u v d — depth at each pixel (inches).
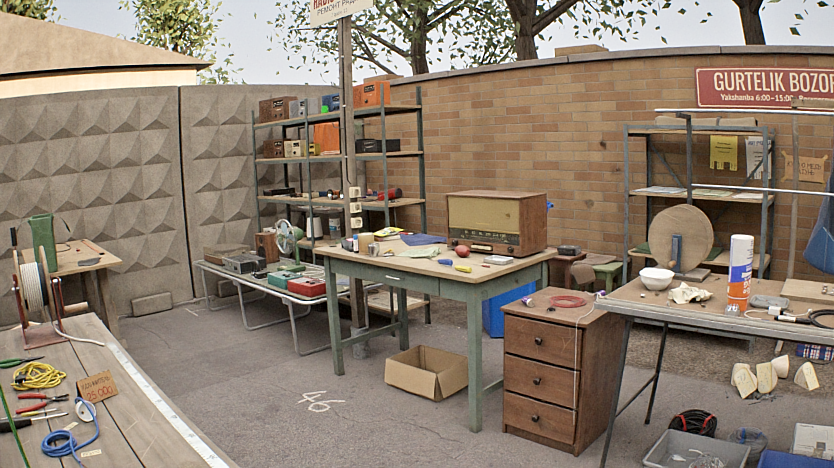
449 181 201.18
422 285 97.06
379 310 149.15
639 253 133.95
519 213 96.49
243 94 188.51
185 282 178.15
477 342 90.17
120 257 158.98
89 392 39.03
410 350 119.96
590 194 161.79
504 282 94.98
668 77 137.55
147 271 166.91
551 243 174.32
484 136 186.92
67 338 54.44
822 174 109.84
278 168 203.02
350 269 111.48
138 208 162.52
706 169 134.26
